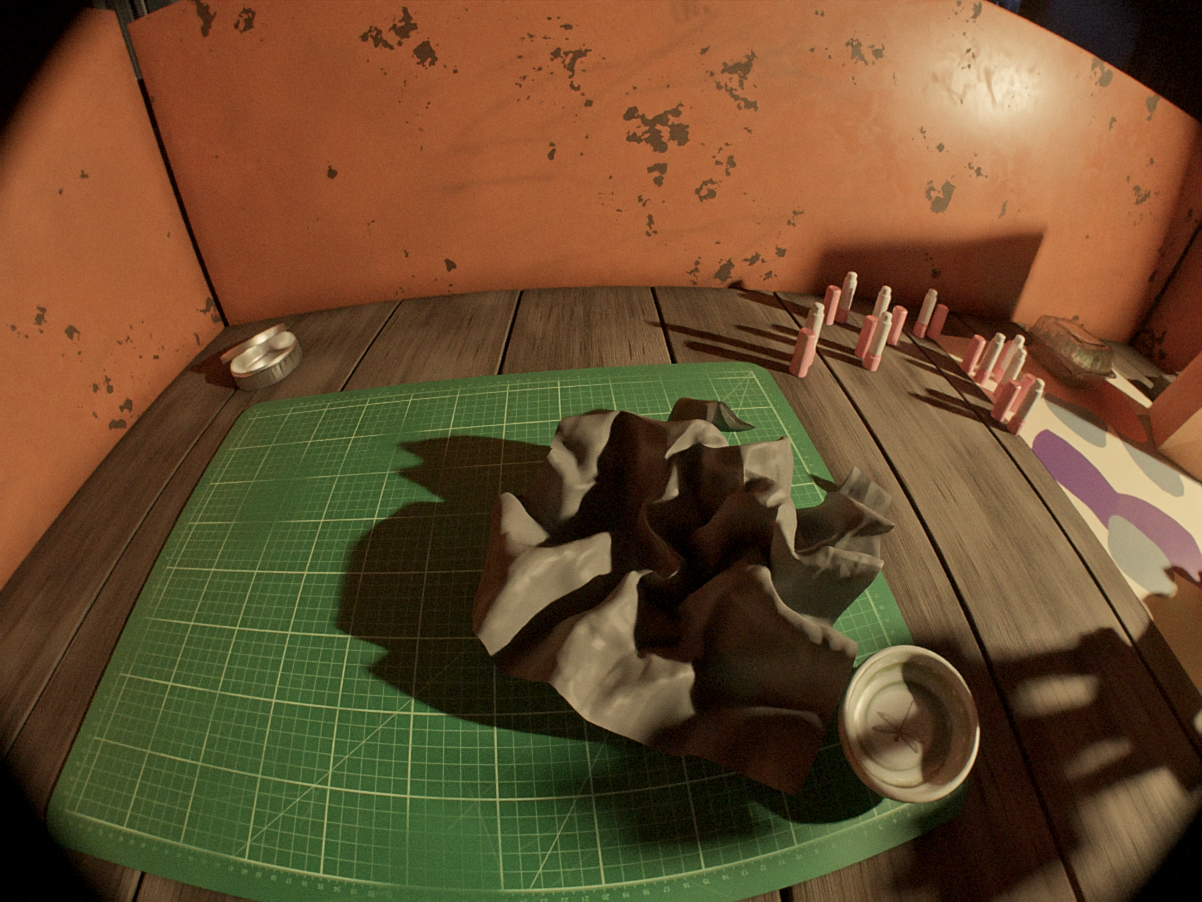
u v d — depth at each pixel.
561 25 0.392
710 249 0.607
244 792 0.167
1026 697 0.209
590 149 0.505
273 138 0.429
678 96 0.460
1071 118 0.406
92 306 0.335
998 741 0.192
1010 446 0.401
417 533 0.318
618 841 0.177
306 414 0.419
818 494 0.351
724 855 0.169
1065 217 0.521
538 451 0.384
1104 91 0.365
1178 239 0.507
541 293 0.617
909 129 0.467
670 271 0.629
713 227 0.584
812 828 0.175
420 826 0.174
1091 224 0.521
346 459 0.372
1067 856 0.131
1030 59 0.362
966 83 0.406
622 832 0.180
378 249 0.569
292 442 0.388
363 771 0.192
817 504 0.343
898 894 0.141
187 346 0.517
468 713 0.226
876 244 0.594
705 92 0.456
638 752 0.213
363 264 0.581
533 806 0.189
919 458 0.386
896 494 0.353
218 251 0.520
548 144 0.497
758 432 0.405
